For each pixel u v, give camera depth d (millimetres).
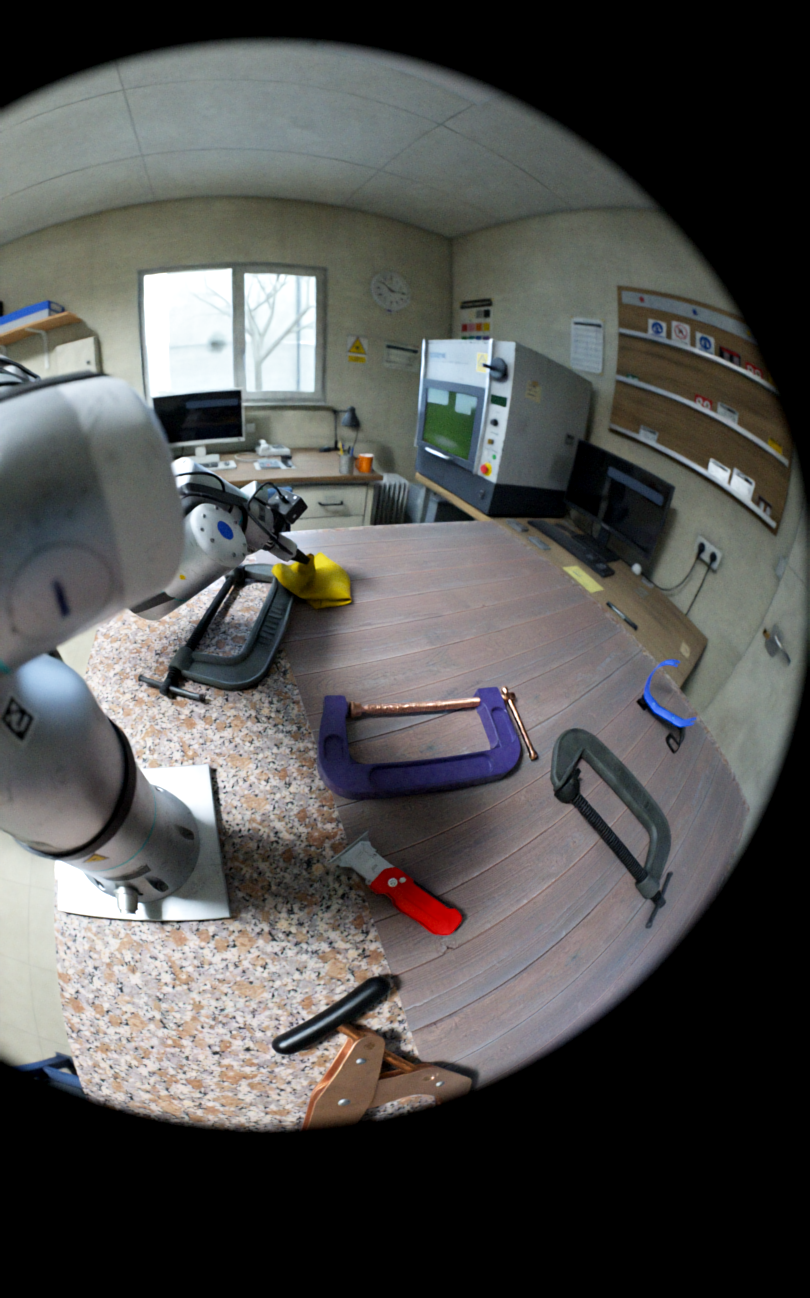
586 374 930
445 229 1222
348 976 173
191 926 228
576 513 1247
